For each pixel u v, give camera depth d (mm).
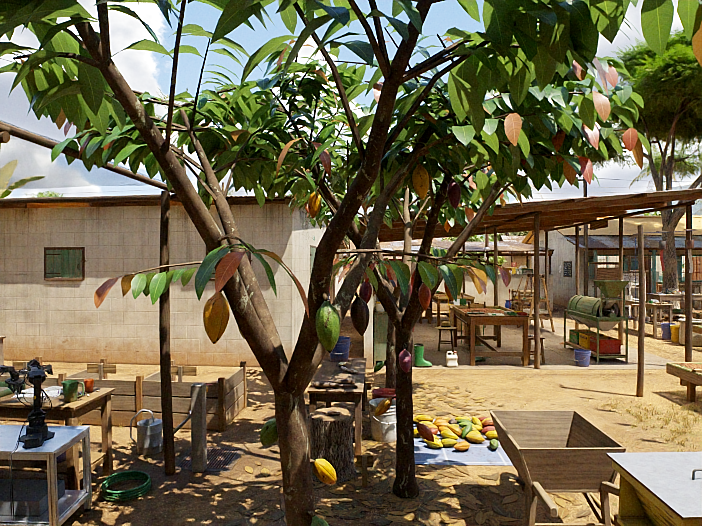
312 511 1962
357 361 5515
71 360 8234
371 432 4743
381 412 3553
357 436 4247
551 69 1678
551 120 2254
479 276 1825
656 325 10818
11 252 8320
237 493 3578
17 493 2975
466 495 3532
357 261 2179
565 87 2144
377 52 1285
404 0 977
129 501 3418
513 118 1925
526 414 3524
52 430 3181
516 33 1268
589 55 1462
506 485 3692
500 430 3289
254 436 4792
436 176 4622
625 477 1940
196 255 8103
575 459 2791
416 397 6186
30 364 3168
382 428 4618
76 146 2571
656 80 14097
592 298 8847
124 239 8186
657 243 16645
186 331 8105
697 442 4450
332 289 15755
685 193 7885
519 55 1570
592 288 17777
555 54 1359
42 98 1674
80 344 8225
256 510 3328
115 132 2337
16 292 8309
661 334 11312
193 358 8095
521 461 2822
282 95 2618
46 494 2979
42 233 8284
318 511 3308
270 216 8027
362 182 1493
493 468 4011
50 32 1158
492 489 3617
